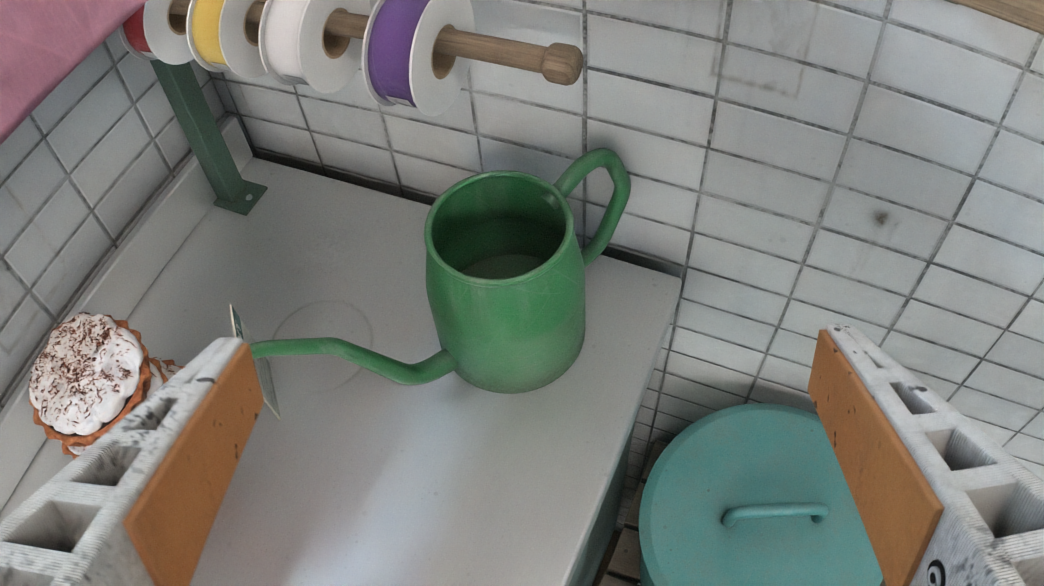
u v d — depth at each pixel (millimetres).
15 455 546
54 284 600
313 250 691
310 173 755
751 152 528
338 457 564
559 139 603
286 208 727
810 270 598
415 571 507
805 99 469
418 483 548
